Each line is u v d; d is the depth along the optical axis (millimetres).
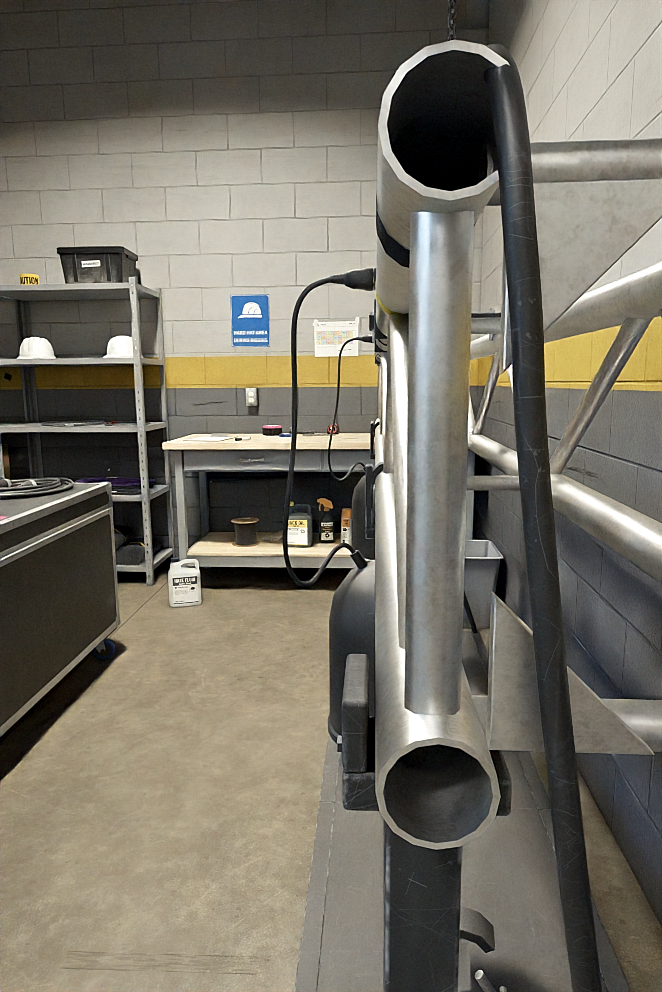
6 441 4374
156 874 1636
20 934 1461
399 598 379
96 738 2268
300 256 4039
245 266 4072
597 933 1228
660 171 263
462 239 246
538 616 230
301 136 3919
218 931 1464
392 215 279
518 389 221
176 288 4124
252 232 4034
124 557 4021
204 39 3864
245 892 1576
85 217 4087
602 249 224
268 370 4173
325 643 3078
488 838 1486
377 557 585
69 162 4037
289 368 4162
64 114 3990
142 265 4114
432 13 3757
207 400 4233
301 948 1201
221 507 4351
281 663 2862
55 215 4098
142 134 3979
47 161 4045
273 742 2233
